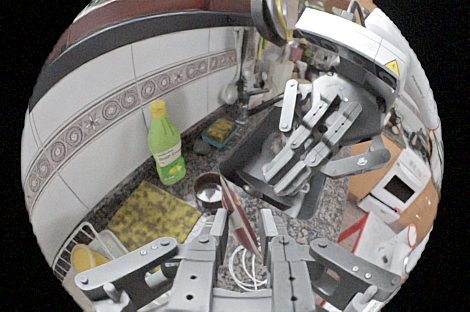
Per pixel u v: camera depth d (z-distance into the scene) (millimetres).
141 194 423
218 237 85
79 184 278
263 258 87
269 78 791
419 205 824
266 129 868
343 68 106
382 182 1092
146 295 54
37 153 146
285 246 71
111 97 278
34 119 115
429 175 666
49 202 195
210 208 421
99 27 186
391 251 382
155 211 399
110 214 374
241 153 691
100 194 347
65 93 175
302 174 142
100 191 344
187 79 448
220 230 90
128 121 347
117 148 351
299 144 145
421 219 814
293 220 422
